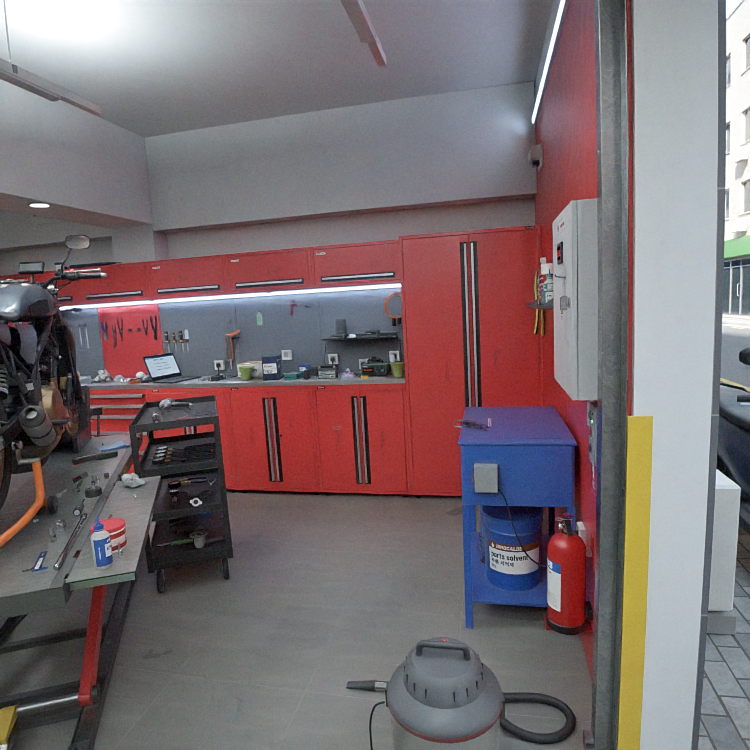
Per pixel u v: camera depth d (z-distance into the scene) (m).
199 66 3.187
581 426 2.200
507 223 4.063
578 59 1.986
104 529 1.708
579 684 2.020
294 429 4.199
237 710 1.988
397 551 3.230
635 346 1.401
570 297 1.572
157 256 4.568
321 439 4.161
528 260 3.618
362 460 4.117
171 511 2.804
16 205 3.426
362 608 2.638
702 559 1.445
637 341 1.398
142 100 3.635
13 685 2.166
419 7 2.677
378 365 4.129
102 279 4.589
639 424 1.425
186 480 3.430
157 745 1.832
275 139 4.167
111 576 1.571
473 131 3.838
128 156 4.204
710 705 1.861
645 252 1.361
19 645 2.405
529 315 3.672
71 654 2.367
